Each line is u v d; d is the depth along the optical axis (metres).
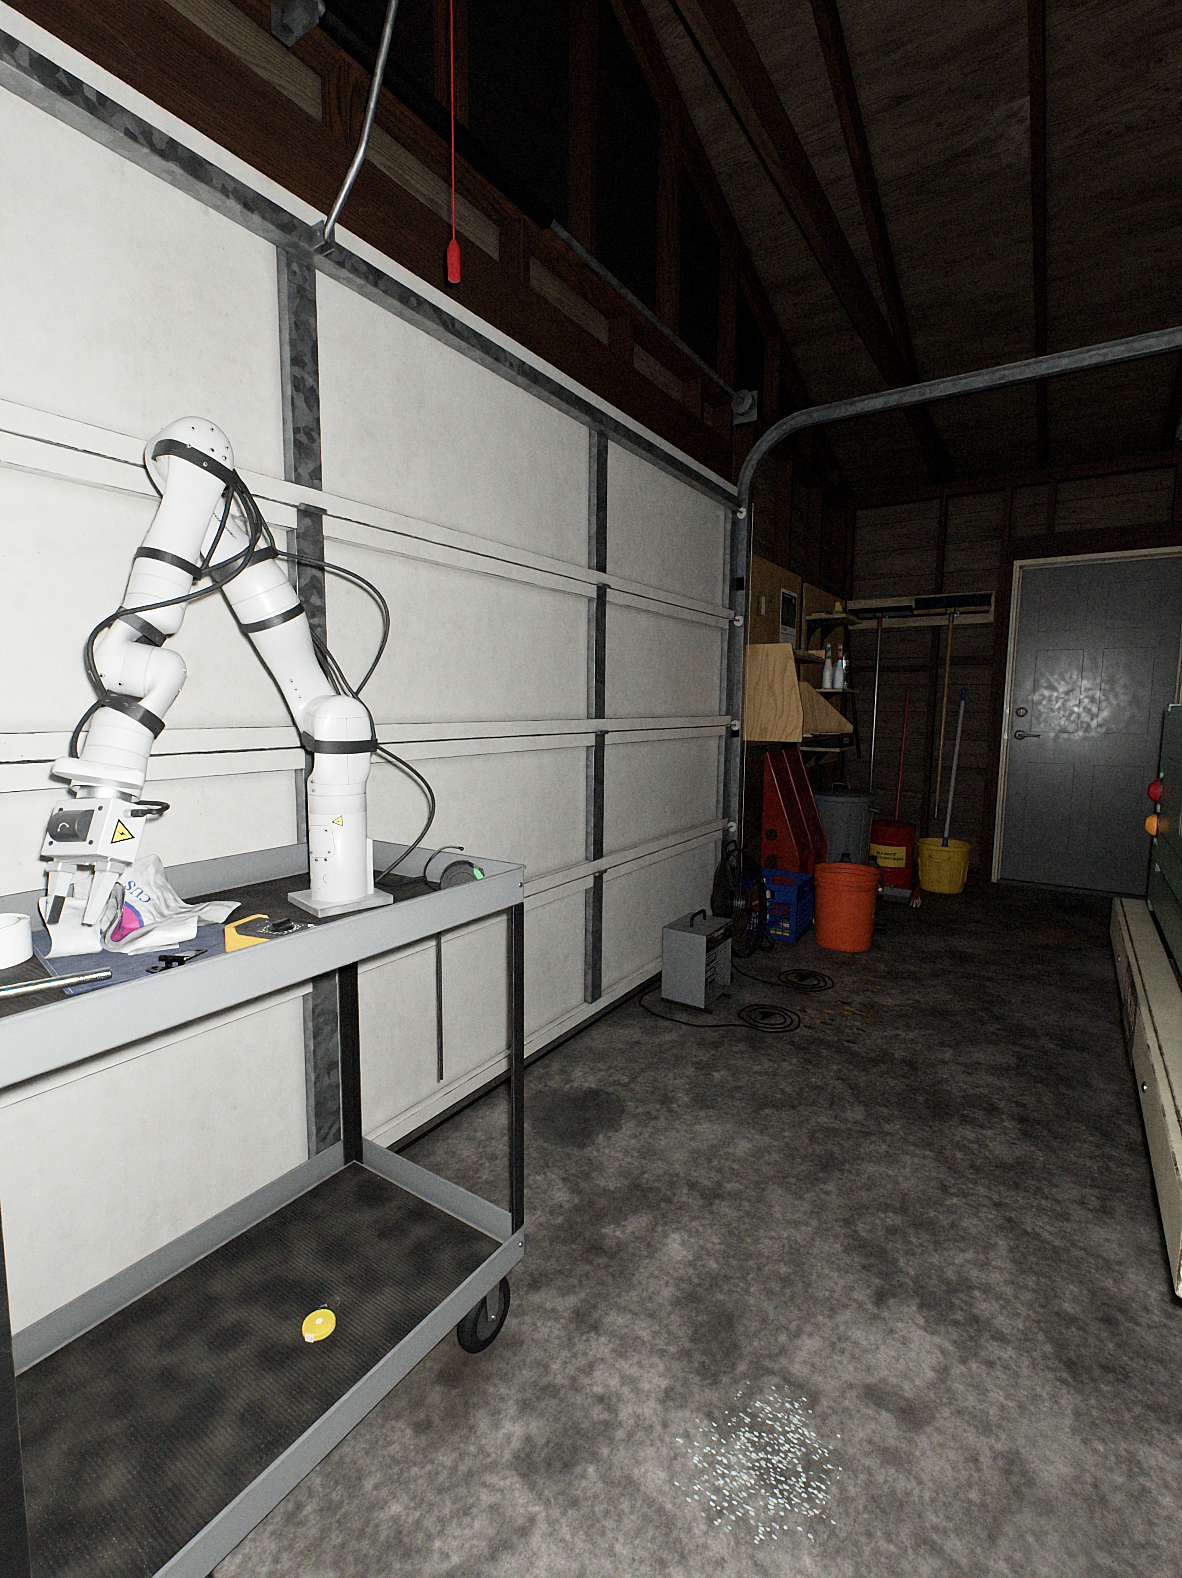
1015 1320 1.365
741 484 3.381
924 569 4.934
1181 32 2.428
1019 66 2.597
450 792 1.950
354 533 1.600
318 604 1.536
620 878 2.744
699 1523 1.023
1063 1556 0.986
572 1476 1.083
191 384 1.320
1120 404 4.070
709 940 2.683
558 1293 1.419
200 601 1.360
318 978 1.596
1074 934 3.691
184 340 1.305
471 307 1.921
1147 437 4.285
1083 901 4.321
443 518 1.861
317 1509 1.037
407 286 1.678
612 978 2.744
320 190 1.531
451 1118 2.002
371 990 1.768
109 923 1.042
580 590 2.340
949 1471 1.095
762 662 3.478
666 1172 1.789
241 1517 0.858
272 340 1.444
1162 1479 1.086
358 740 1.153
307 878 1.371
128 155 1.173
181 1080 1.391
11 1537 0.663
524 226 2.074
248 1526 0.866
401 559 1.755
